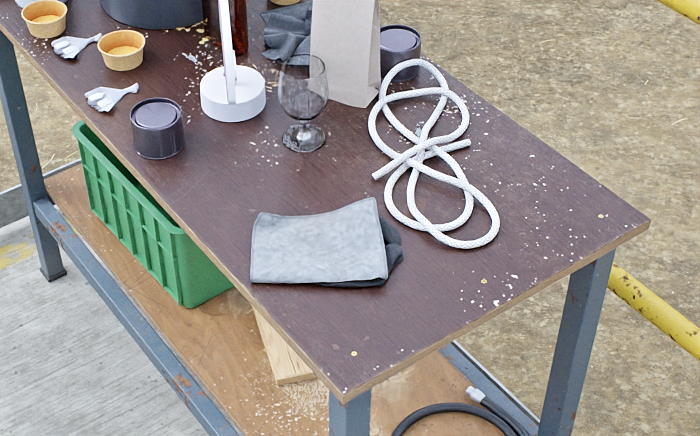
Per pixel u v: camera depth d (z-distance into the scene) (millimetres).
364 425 1507
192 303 2206
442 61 4243
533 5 4486
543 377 3163
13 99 2297
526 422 2009
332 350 1434
